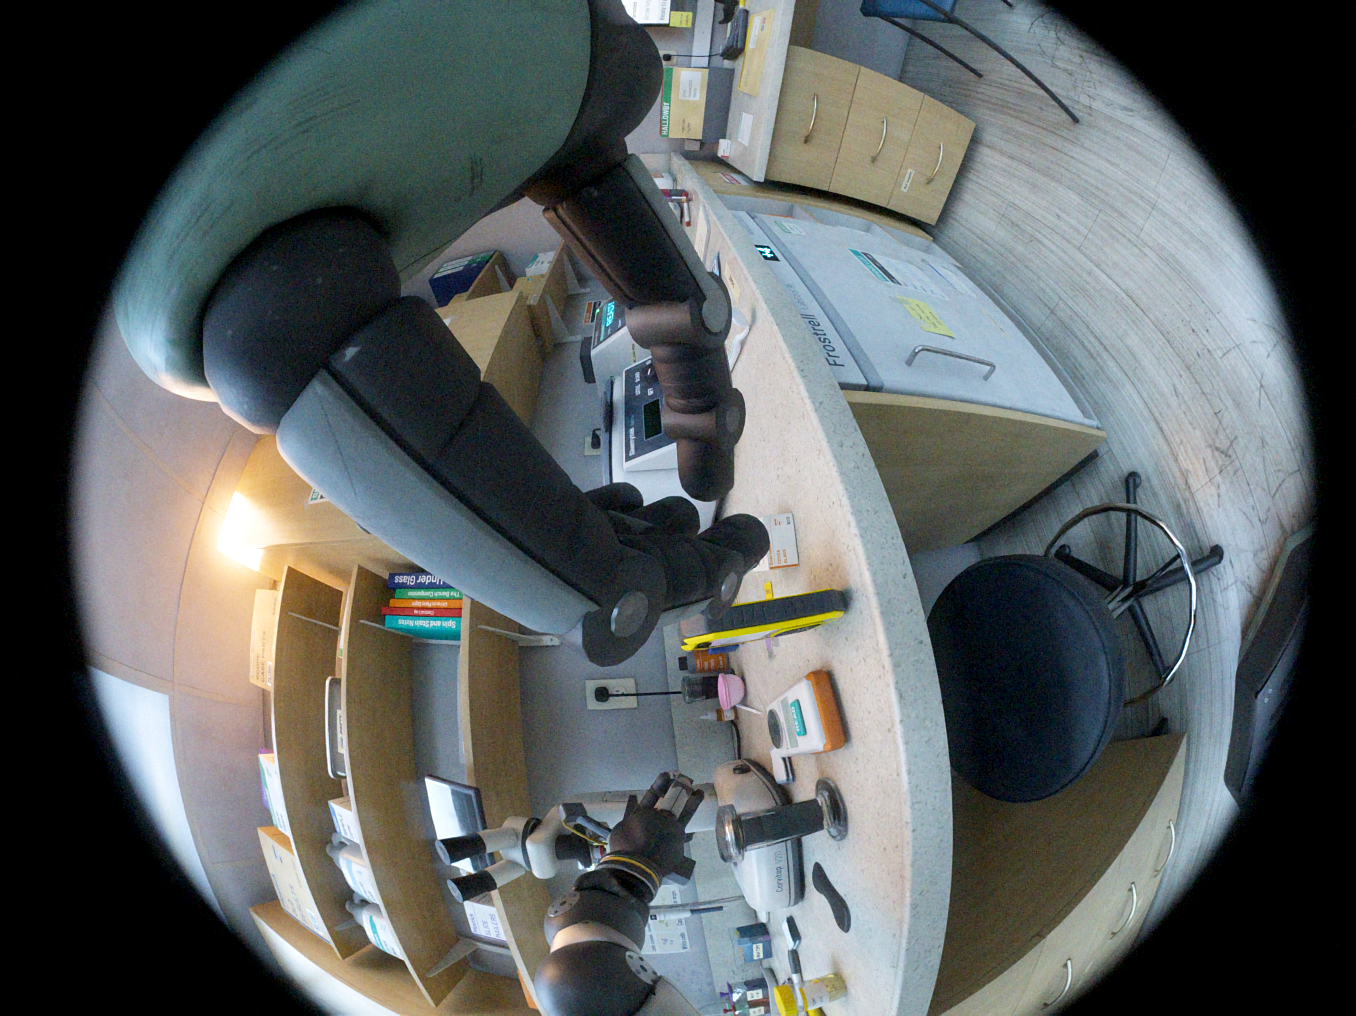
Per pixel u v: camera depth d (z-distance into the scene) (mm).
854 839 180
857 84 376
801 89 423
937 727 157
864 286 451
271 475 527
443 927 292
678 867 229
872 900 132
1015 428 370
